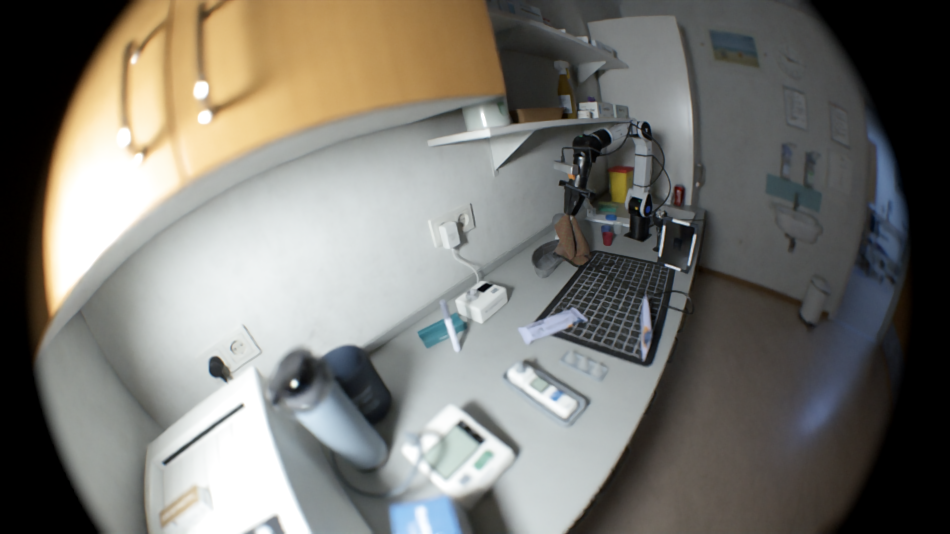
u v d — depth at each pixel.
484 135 0.519
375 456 0.390
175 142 0.126
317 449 0.411
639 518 0.743
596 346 0.553
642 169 0.793
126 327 0.240
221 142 0.160
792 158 0.880
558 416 0.436
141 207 0.114
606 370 0.490
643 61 0.911
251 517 0.177
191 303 0.365
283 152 0.300
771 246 1.347
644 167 0.783
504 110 0.559
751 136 1.117
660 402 1.199
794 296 1.253
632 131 0.699
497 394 0.513
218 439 0.277
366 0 0.187
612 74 1.079
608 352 0.531
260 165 0.310
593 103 0.846
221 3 0.079
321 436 0.324
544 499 0.321
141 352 0.273
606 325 0.598
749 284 1.636
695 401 1.112
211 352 0.405
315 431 0.317
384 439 0.461
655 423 1.110
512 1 0.462
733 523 0.475
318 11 0.162
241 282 0.442
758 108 0.936
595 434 0.392
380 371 0.622
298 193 0.483
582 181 0.736
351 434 0.348
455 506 0.276
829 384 0.582
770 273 1.428
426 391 0.550
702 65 1.108
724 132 1.296
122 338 0.231
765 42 0.505
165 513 0.106
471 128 0.586
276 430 0.287
